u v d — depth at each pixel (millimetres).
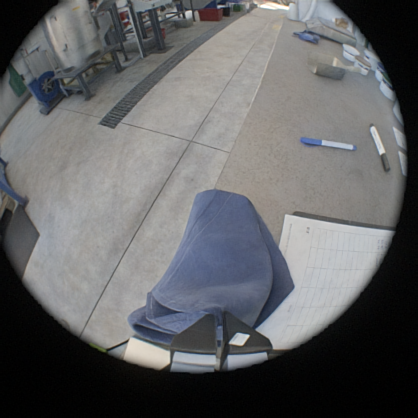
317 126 345
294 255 216
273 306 178
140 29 2563
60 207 1284
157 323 164
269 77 463
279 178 293
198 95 1828
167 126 1624
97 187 1356
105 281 936
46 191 1400
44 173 1538
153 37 2736
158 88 2008
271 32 2989
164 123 1651
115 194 1302
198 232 250
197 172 1325
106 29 2066
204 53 2444
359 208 231
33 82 1836
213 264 210
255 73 1987
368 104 375
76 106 2150
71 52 1670
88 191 1344
